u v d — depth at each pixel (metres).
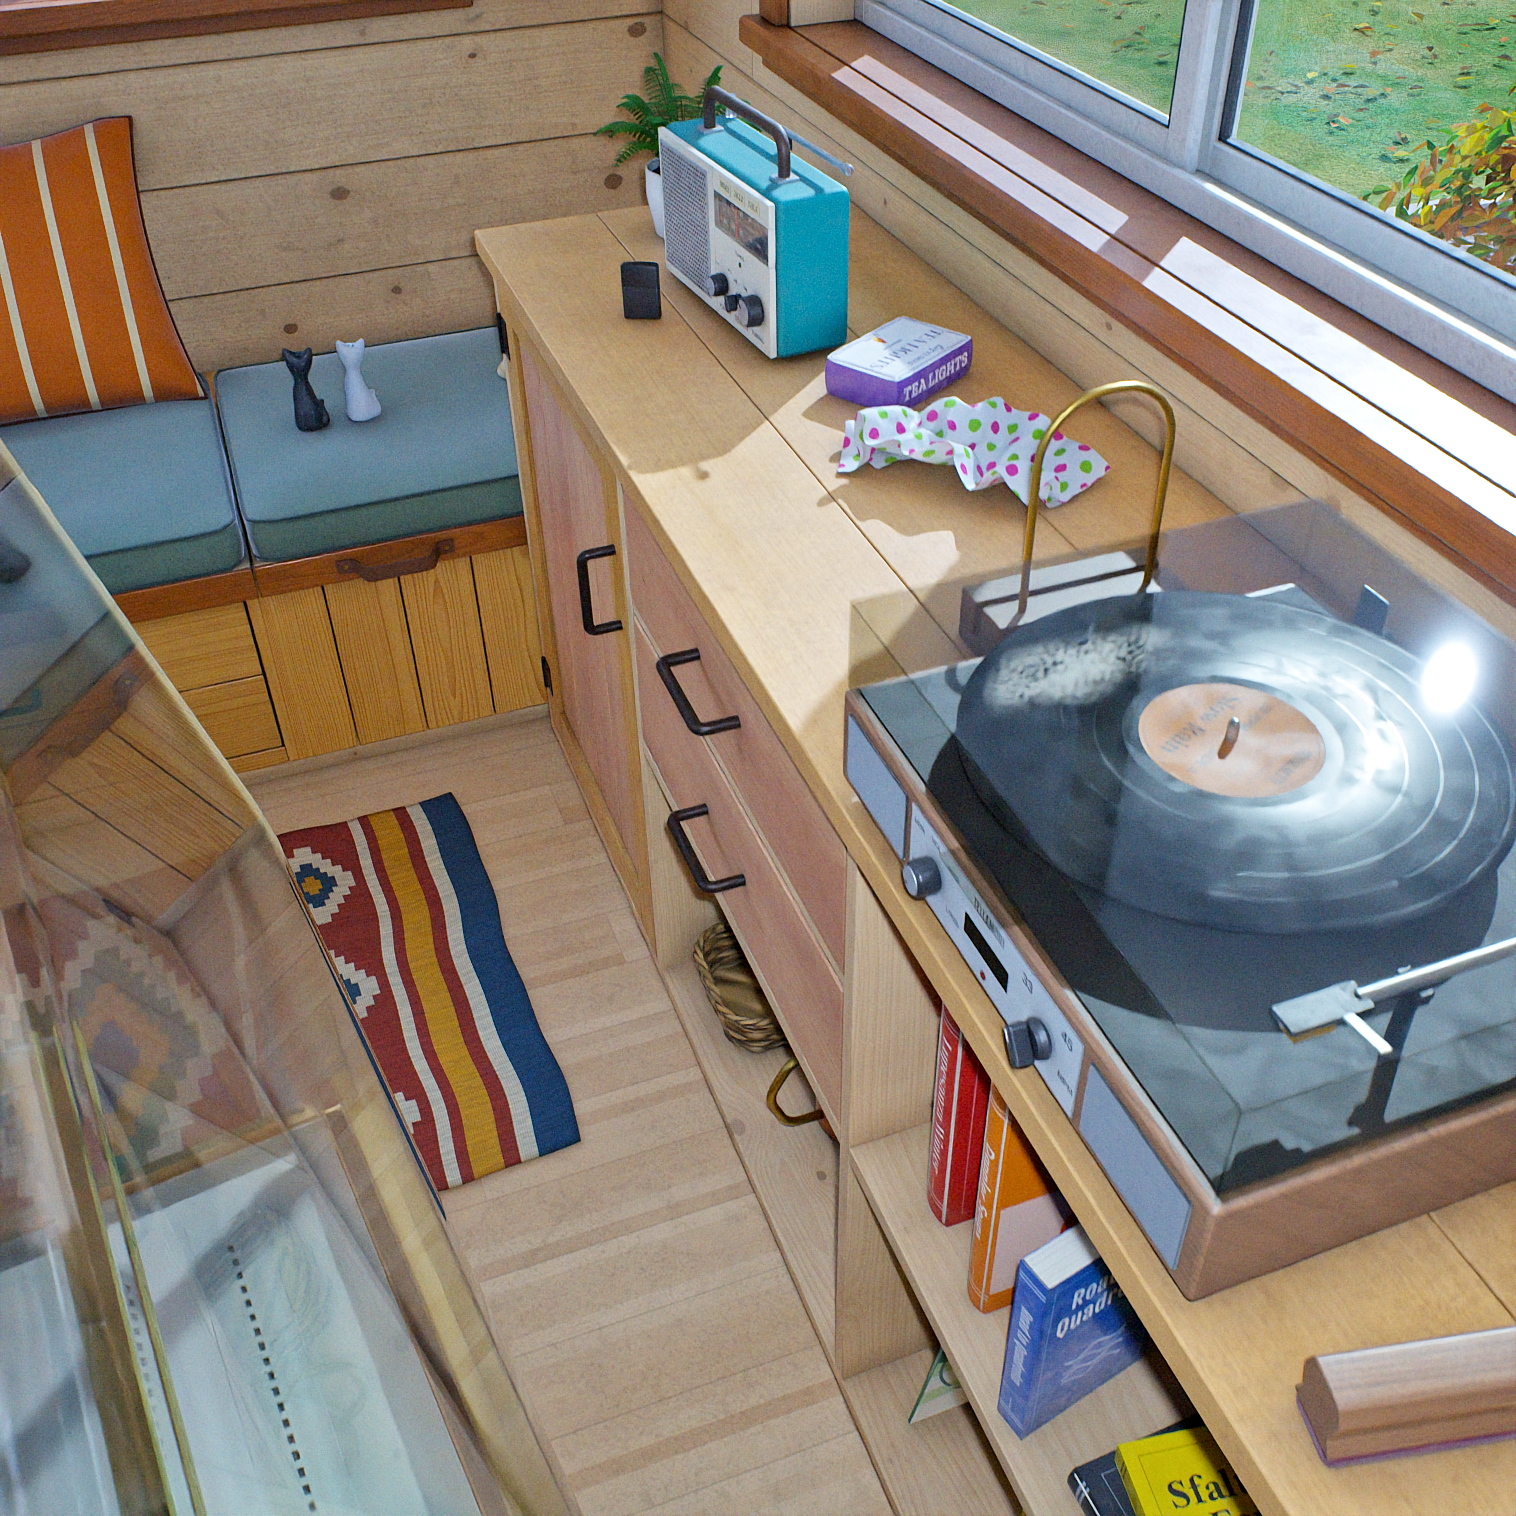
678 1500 1.425
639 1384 1.515
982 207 1.452
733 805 1.296
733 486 1.296
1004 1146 0.968
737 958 1.827
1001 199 1.414
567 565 1.832
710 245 1.526
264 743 2.146
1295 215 1.287
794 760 1.043
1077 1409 1.031
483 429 2.119
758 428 1.378
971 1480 1.347
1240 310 1.195
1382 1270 0.708
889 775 0.886
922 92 1.665
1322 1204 0.670
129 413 2.165
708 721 1.209
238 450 2.089
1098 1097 0.717
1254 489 1.221
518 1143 1.734
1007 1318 1.084
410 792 2.232
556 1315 1.575
